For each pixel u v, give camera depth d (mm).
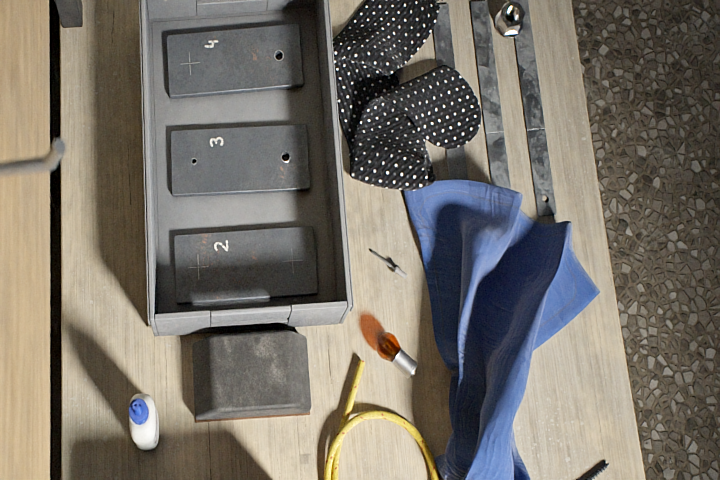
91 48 805
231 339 702
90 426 724
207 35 786
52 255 1091
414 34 799
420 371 731
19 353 427
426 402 725
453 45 800
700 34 1756
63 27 807
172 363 735
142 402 635
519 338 681
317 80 781
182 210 754
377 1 808
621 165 1695
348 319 742
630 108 1722
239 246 739
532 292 712
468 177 770
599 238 756
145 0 756
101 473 715
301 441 719
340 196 704
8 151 423
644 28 1761
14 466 407
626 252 1655
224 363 698
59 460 1066
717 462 1563
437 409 723
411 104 762
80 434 722
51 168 276
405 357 716
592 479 705
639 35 1758
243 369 696
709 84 1731
